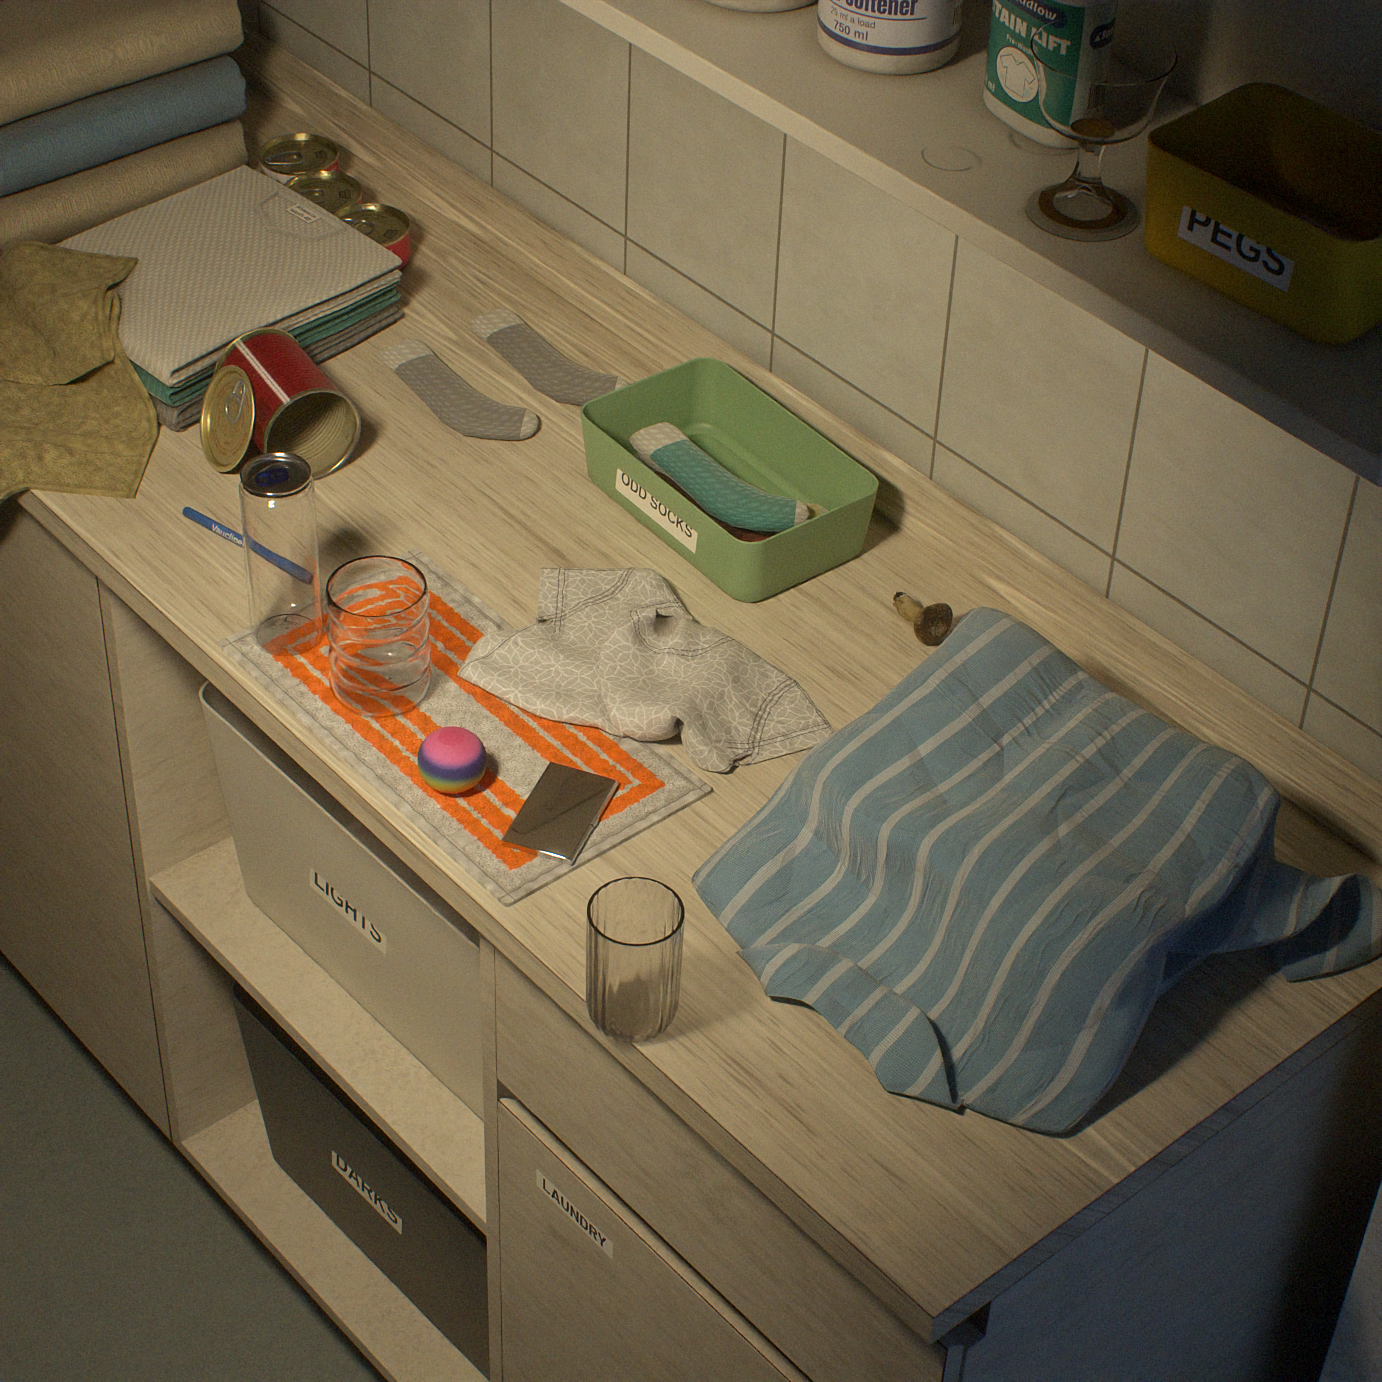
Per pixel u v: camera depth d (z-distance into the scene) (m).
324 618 2.215
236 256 2.498
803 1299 1.888
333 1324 2.784
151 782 2.507
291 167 2.695
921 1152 1.820
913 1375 1.811
